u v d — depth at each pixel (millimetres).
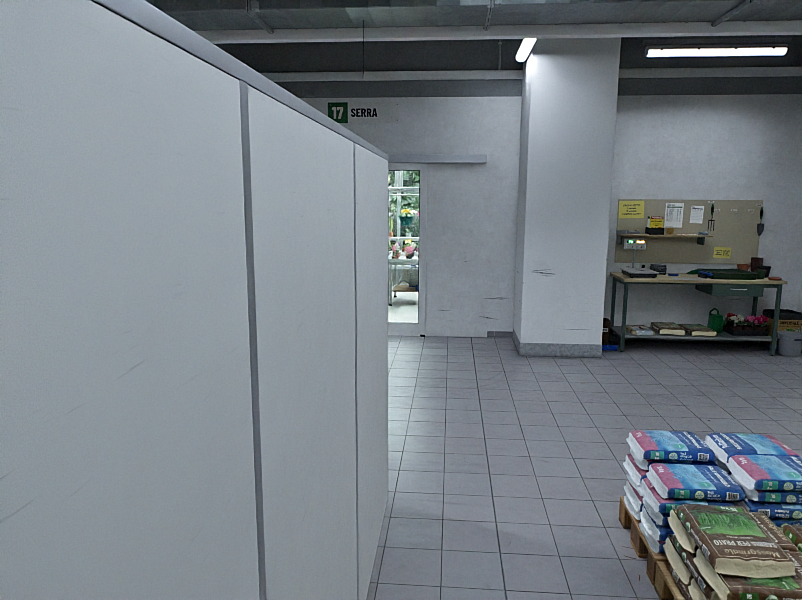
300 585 1476
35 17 506
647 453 3052
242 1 4434
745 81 7093
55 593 546
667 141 7276
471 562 3039
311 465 1571
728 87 7119
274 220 1201
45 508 531
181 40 773
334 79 7428
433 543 3203
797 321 7153
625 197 7427
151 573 725
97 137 598
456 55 7305
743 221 7341
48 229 528
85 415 587
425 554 3104
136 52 668
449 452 4338
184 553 815
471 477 3955
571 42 6317
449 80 7361
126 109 650
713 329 7268
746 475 2819
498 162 7479
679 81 7151
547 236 6677
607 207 6572
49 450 534
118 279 640
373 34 4950
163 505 752
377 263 2908
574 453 4331
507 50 7248
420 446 4439
